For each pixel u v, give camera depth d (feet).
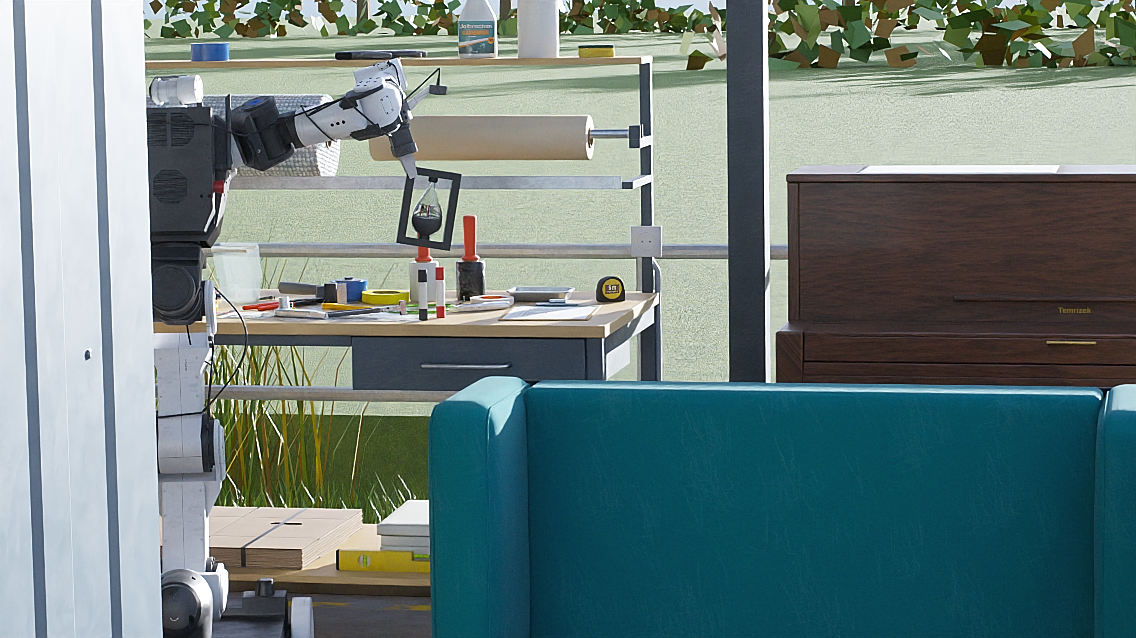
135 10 9.965
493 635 18.844
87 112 9.531
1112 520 17.899
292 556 24.524
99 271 9.650
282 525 25.598
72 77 9.398
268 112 22.745
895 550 19.150
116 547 9.790
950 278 24.146
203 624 22.090
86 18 9.515
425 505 25.378
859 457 19.122
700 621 19.462
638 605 19.539
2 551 8.865
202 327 24.033
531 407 19.534
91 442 9.592
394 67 23.286
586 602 19.609
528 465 19.596
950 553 19.079
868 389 19.224
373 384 23.825
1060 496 18.889
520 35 25.484
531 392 19.535
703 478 19.347
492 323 23.636
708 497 19.356
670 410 19.344
